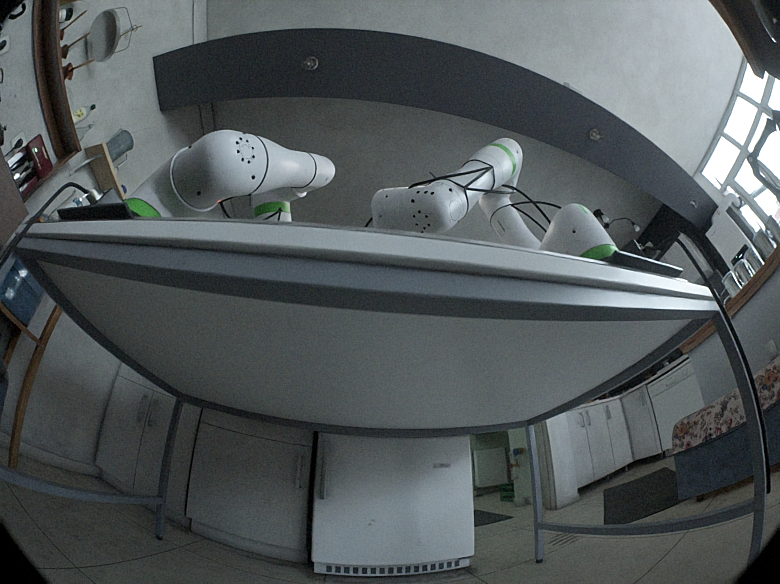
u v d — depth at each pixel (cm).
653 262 28.1
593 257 39.1
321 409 68.5
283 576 49.3
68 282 26.4
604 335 34.8
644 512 50.8
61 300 29.7
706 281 18.3
